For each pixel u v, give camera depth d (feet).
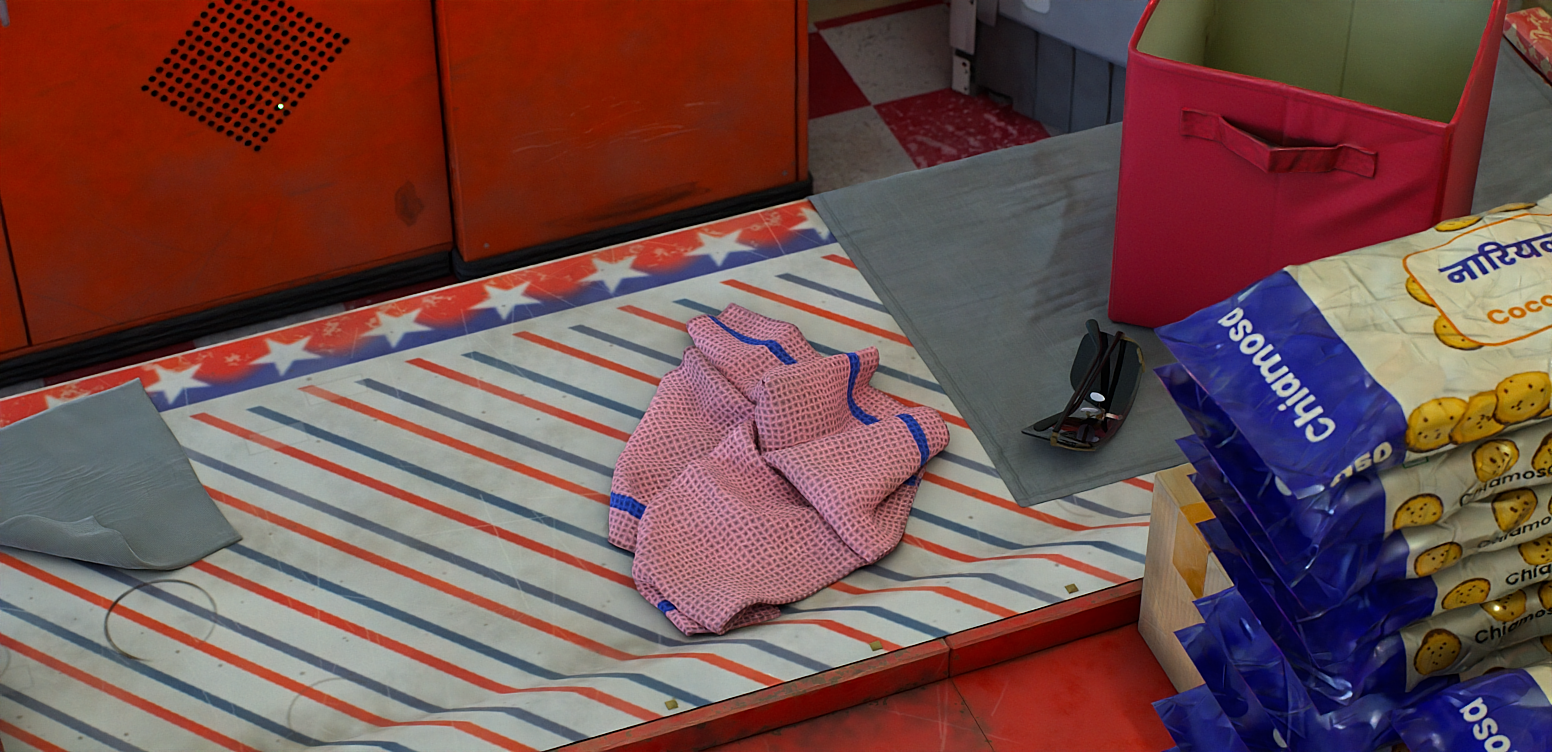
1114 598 7.163
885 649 7.044
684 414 7.797
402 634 7.224
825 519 7.426
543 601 7.312
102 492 7.617
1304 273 5.588
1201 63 8.476
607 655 7.168
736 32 12.021
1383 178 7.434
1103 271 8.294
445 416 7.844
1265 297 5.570
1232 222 7.722
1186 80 7.475
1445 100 8.251
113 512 7.558
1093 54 12.729
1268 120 7.464
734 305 8.159
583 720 6.871
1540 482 5.535
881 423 7.634
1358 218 7.546
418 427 7.811
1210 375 5.533
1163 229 7.821
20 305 11.657
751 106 12.296
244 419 7.840
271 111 11.537
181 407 7.878
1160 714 6.373
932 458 7.707
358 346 8.069
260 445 7.759
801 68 12.268
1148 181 7.737
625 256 8.363
